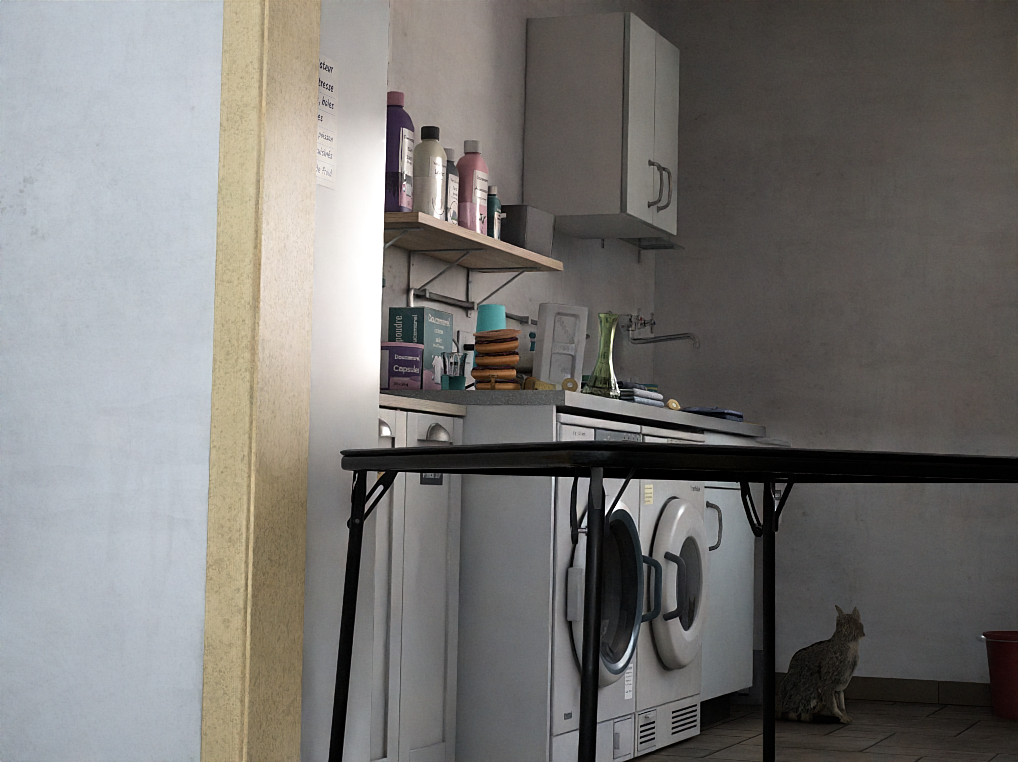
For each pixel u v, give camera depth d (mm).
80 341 2755
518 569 4525
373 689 4067
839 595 6964
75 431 2748
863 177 7026
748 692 6658
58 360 2766
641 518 5103
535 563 4511
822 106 7095
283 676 2716
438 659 4377
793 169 7119
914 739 5737
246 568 2630
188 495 2678
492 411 4572
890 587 6902
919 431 6899
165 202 2719
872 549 6932
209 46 2709
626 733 4989
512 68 5953
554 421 4524
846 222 7038
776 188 7137
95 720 2708
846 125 7059
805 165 7104
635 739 5061
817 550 7002
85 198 2766
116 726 2696
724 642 5879
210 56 2708
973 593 6799
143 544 2698
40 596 2752
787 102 7142
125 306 2732
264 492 2666
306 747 3186
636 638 4904
